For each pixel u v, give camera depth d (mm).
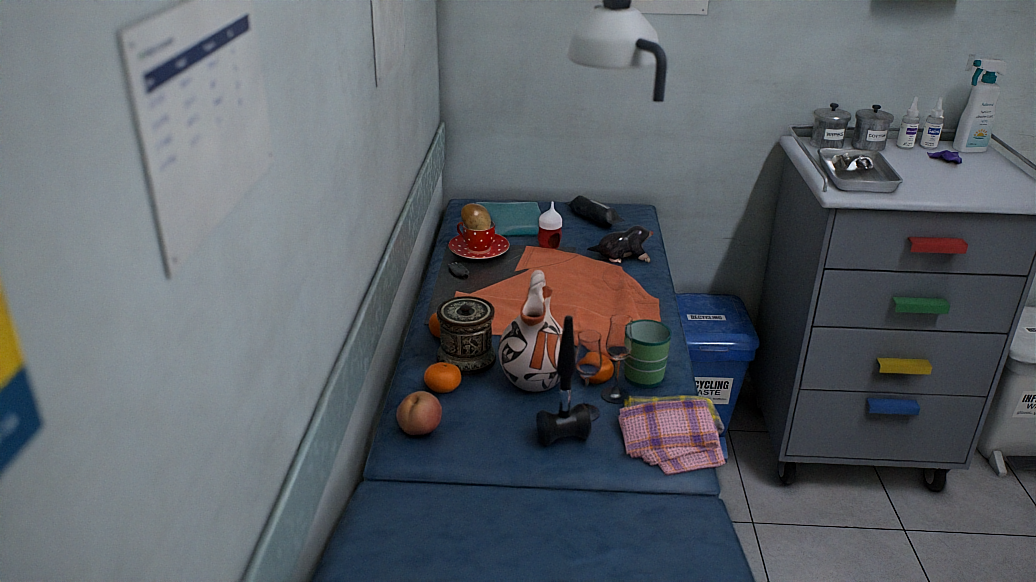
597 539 1254
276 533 1034
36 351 560
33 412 555
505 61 2361
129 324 682
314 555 1264
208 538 860
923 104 2355
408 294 2013
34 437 557
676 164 2476
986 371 2194
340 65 1310
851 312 2133
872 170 2135
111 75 641
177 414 777
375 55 1543
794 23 2271
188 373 797
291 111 1077
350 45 1368
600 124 2431
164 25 714
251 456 977
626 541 1250
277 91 1021
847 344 2178
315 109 1184
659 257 2185
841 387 2241
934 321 2133
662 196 2525
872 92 2347
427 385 1641
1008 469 2536
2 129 517
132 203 680
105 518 656
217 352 865
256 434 991
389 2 1645
